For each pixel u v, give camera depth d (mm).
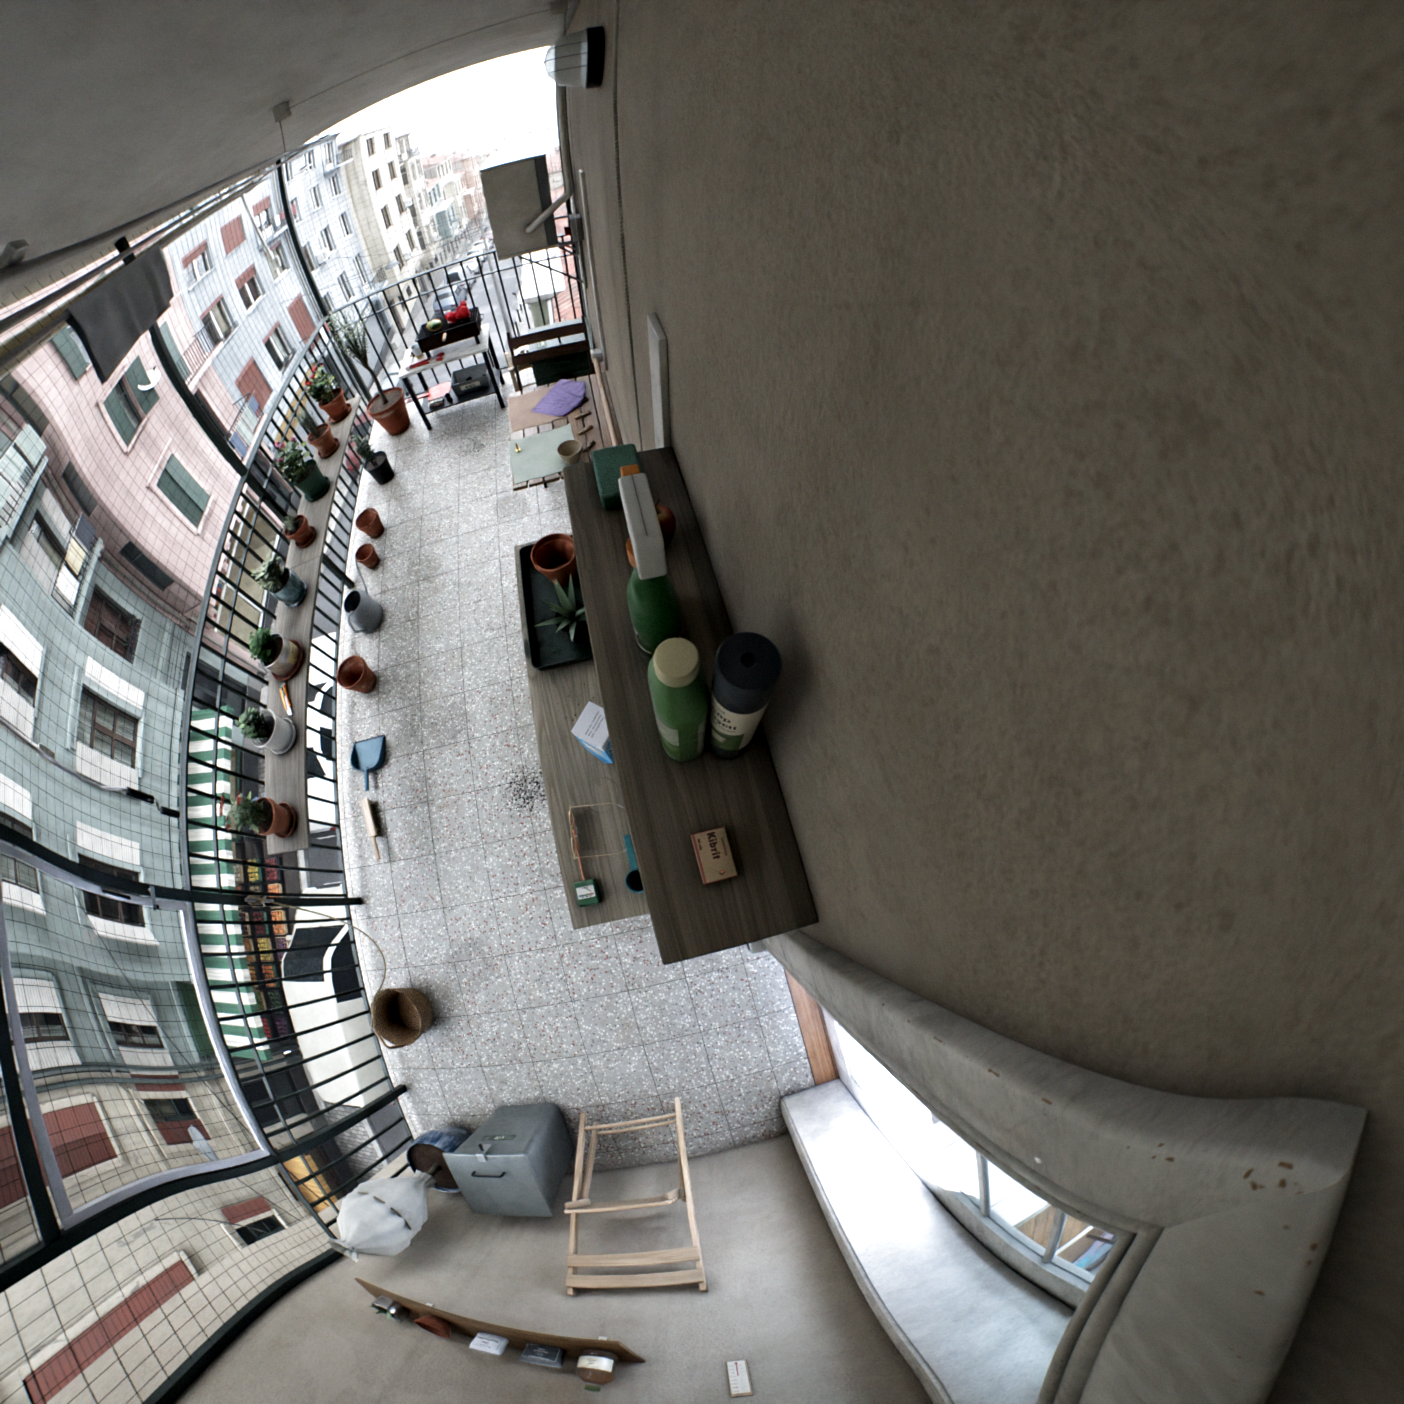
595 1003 1820
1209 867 73
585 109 582
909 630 203
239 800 1170
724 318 311
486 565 2498
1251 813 61
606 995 1834
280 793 1450
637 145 349
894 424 168
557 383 1987
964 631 165
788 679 408
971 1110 160
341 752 2132
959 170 72
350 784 2080
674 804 519
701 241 296
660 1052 1758
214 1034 738
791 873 498
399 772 2113
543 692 1358
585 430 1861
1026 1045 151
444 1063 1676
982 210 77
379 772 2108
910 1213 739
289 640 1634
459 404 2976
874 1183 940
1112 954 107
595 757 1302
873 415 180
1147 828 95
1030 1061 138
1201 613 71
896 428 168
